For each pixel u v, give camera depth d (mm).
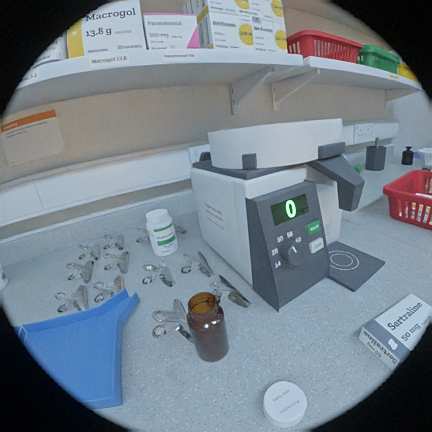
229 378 197
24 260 481
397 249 343
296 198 265
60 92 366
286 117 723
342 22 674
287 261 247
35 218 486
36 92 316
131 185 530
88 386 182
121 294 304
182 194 636
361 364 184
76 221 534
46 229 505
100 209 554
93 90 417
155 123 550
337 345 211
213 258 403
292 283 265
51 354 217
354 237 402
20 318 288
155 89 524
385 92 930
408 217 407
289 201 260
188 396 184
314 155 276
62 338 243
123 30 297
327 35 460
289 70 504
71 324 266
